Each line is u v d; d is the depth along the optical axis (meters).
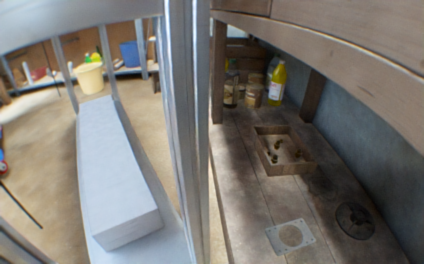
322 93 0.906
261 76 1.167
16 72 1.770
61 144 1.139
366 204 0.653
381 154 0.616
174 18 0.133
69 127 1.284
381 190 0.631
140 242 0.577
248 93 1.029
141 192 0.578
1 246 0.158
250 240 0.548
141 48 1.662
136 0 0.110
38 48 1.779
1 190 0.841
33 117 1.432
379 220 0.605
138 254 0.550
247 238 0.552
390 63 0.061
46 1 0.078
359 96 0.082
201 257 0.485
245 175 0.719
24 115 1.477
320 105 0.940
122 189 0.582
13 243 0.179
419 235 0.474
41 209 0.789
